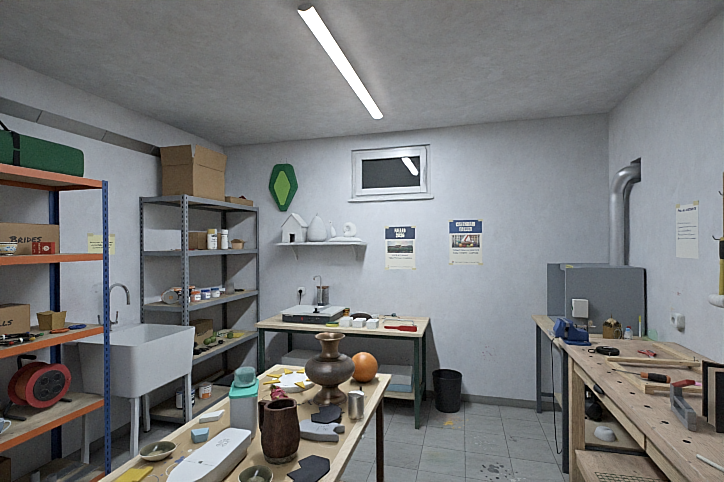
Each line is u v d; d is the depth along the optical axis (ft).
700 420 3.968
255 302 13.166
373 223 11.994
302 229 12.081
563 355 7.718
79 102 8.414
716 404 3.707
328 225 12.411
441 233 11.418
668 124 7.231
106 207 7.461
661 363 5.604
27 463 7.364
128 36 6.322
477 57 7.131
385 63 7.341
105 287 7.429
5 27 6.035
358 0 5.432
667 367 5.640
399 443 8.930
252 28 6.116
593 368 5.620
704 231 6.176
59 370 7.015
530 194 10.735
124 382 7.637
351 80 7.867
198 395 11.072
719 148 5.802
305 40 6.489
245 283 13.270
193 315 11.921
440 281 11.433
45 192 7.715
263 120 10.667
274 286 12.961
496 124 10.974
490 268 11.040
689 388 4.552
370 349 12.042
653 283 7.843
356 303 12.162
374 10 5.668
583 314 8.295
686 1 5.512
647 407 4.285
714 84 5.907
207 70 7.578
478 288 11.134
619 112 9.478
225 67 7.456
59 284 7.858
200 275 12.251
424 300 11.568
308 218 12.604
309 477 3.634
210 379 12.089
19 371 6.746
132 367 7.569
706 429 3.777
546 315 10.519
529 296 10.756
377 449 6.367
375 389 5.857
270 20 5.901
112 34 6.259
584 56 7.125
